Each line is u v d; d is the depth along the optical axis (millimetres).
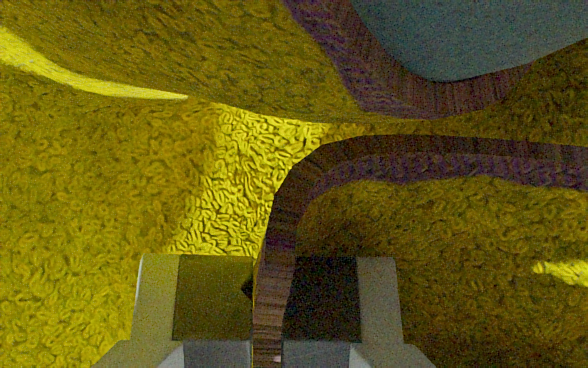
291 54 124
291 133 177
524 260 166
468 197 160
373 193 159
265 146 177
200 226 177
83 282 173
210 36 127
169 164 176
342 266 158
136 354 145
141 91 165
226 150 177
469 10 120
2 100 165
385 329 149
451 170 157
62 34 141
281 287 144
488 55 128
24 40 151
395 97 128
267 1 120
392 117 135
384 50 126
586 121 175
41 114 169
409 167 157
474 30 123
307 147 177
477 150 156
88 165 174
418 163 156
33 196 171
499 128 175
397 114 134
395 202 161
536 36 126
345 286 155
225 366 151
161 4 126
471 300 172
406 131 176
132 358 145
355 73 124
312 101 132
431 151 156
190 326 149
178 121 176
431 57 128
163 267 157
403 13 121
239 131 177
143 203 176
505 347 175
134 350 146
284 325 150
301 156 177
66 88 166
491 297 171
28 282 170
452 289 171
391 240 166
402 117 135
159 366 144
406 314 175
